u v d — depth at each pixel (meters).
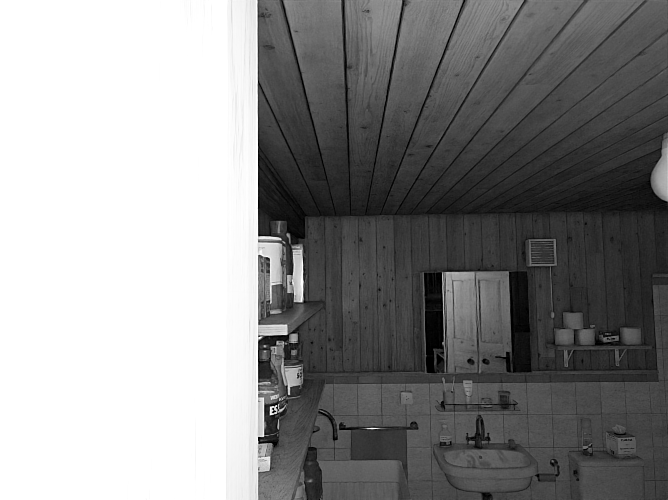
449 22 0.811
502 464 2.846
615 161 1.779
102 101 0.120
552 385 2.993
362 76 1.018
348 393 3.029
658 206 2.898
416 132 1.404
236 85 0.229
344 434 3.011
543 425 2.977
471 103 1.181
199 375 0.192
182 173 0.176
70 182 0.106
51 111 0.100
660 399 2.967
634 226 3.055
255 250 0.267
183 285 0.175
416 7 0.766
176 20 0.172
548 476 2.872
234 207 0.221
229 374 0.207
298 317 1.089
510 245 3.071
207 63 0.209
